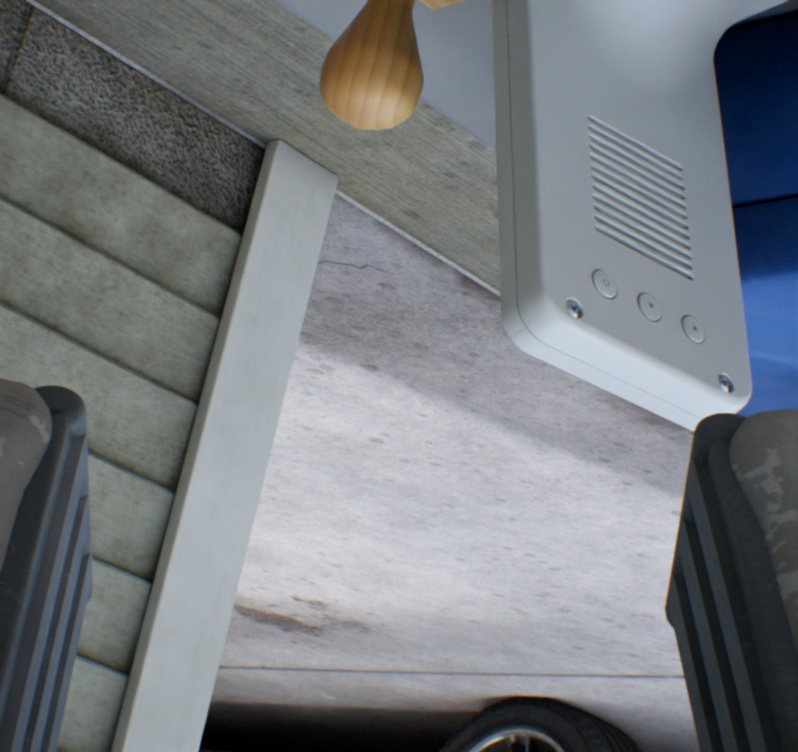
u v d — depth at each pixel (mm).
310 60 2389
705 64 625
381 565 4557
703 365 546
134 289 2454
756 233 619
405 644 5289
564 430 3421
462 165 2563
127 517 2417
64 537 115
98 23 2416
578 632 4749
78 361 2384
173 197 2508
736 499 117
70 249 2391
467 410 3435
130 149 2496
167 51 2447
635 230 561
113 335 2436
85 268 2406
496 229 2721
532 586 4439
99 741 2357
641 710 5440
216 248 2554
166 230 2502
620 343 529
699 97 613
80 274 2402
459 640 5104
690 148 596
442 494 3930
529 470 3668
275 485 4135
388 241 2840
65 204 2404
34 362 2344
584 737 5369
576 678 5230
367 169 2636
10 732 100
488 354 3166
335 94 615
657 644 4695
